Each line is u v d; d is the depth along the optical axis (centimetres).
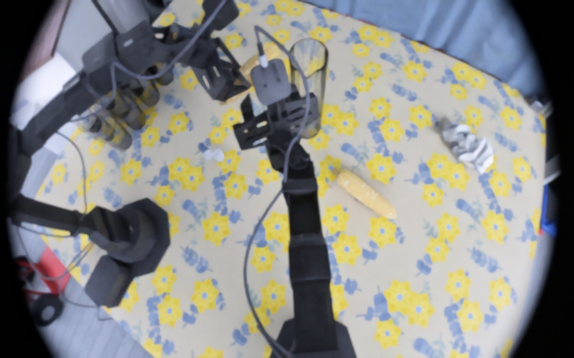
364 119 74.6
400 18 79.5
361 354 55.4
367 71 80.1
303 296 24.5
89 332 140.7
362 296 59.5
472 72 76.8
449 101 74.0
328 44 85.2
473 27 67.8
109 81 32.9
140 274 65.1
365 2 81.5
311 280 25.3
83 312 145.0
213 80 42.9
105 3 150.9
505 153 67.0
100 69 30.8
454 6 66.3
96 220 52.8
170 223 70.0
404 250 61.9
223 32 91.9
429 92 75.6
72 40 112.9
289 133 35.8
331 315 23.2
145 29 32.5
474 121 71.1
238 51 88.0
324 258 26.2
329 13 90.1
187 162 75.6
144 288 64.8
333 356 21.1
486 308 55.0
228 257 65.5
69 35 110.6
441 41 78.4
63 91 30.7
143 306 63.3
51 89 113.6
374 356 55.0
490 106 72.2
